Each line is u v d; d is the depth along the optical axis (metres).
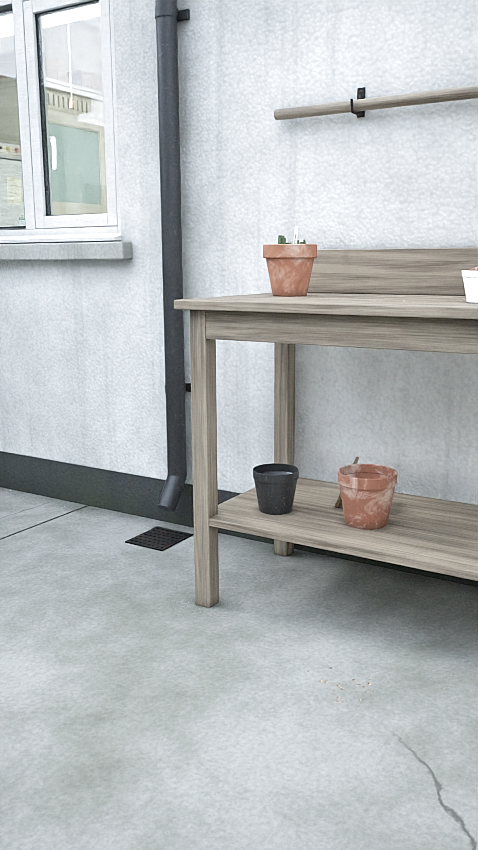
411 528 2.034
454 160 2.128
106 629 2.052
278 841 1.300
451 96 2.053
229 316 1.971
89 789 1.431
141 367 2.833
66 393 3.055
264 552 2.586
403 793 1.416
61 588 2.311
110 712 1.675
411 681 1.791
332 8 2.232
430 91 2.084
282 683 1.786
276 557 2.542
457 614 2.127
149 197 2.683
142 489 2.928
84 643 1.978
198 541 2.152
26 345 3.125
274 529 2.032
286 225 2.428
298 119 2.346
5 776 1.469
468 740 1.570
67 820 1.352
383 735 1.588
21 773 1.477
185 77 2.526
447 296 2.118
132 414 2.895
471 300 1.792
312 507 2.211
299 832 1.321
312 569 2.442
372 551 1.878
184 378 2.696
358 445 2.430
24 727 1.623
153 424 2.850
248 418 2.628
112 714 1.667
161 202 2.564
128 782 1.450
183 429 2.716
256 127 2.424
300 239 2.411
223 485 2.732
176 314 2.624
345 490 2.026
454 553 1.859
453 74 2.091
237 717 1.654
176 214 2.563
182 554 2.573
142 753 1.535
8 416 3.255
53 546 2.652
